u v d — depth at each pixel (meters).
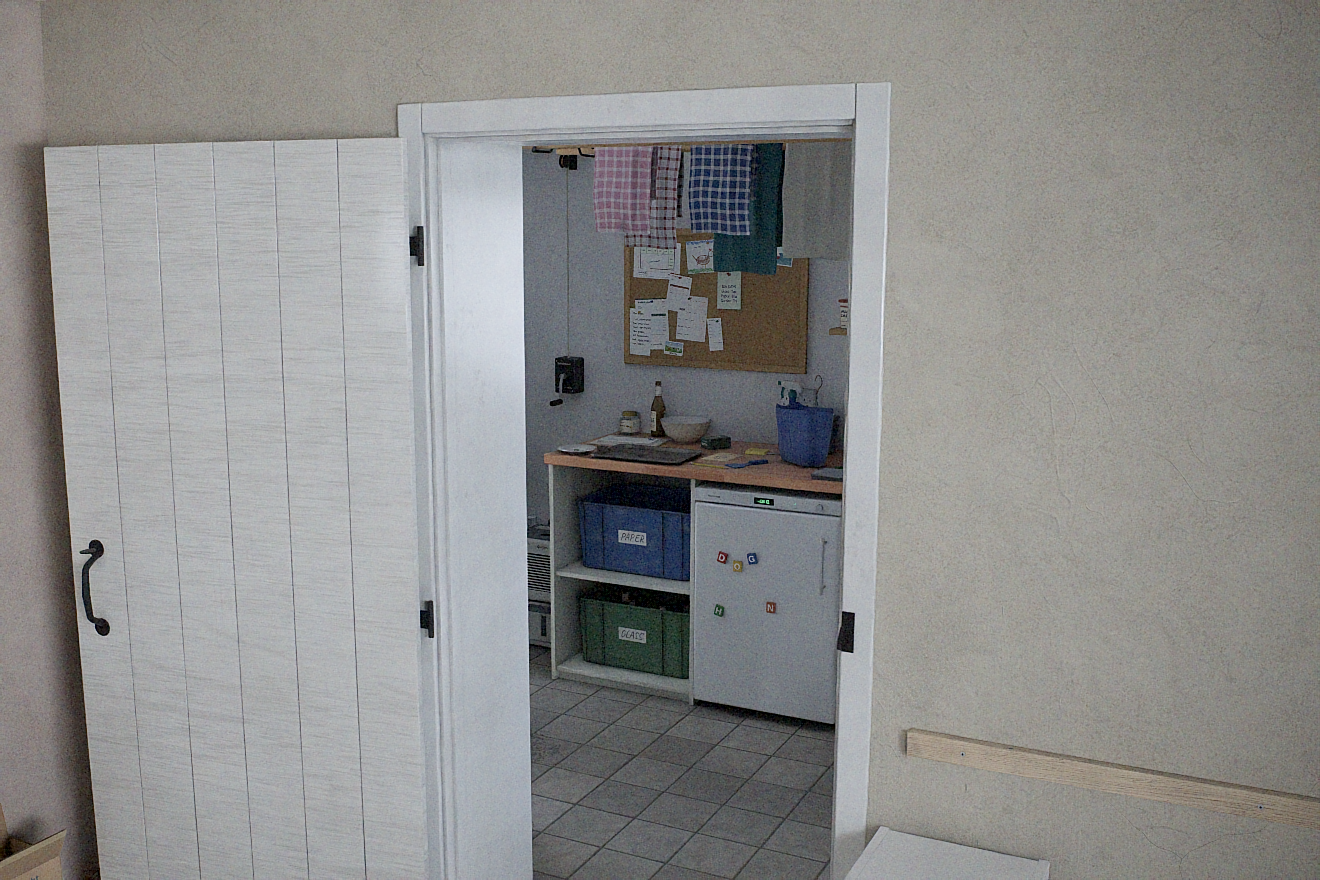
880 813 2.309
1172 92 1.913
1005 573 2.140
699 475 4.570
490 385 2.802
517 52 2.413
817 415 4.536
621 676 4.910
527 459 5.630
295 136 2.684
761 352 5.037
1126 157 1.957
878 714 2.282
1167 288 1.959
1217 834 2.044
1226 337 1.931
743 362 5.078
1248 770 2.008
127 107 2.894
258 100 2.716
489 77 2.449
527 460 5.631
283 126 2.695
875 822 2.316
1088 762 2.106
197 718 2.837
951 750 2.207
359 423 2.596
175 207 2.641
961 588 2.179
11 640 3.048
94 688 2.910
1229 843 2.037
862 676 2.270
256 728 2.794
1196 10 1.880
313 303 2.582
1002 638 2.159
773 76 2.194
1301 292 1.874
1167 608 2.029
